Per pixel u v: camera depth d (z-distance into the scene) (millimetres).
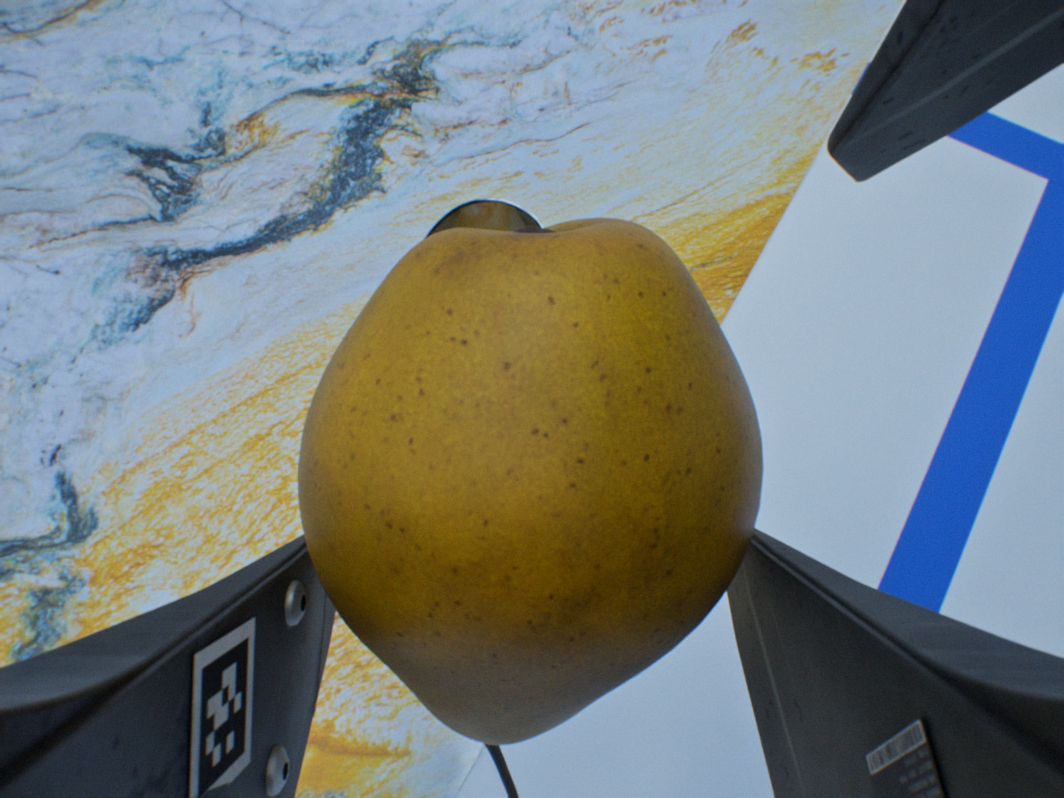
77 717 68
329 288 325
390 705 270
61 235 333
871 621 90
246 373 312
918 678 78
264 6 377
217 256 330
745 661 134
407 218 336
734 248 332
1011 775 64
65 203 338
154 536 289
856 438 305
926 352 317
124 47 368
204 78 362
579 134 352
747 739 268
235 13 375
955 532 292
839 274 329
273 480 297
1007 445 304
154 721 79
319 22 373
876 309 324
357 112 355
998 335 320
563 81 362
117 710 73
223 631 95
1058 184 345
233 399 308
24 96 358
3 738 59
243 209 338
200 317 320
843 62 366
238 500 294
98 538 289
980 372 314
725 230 335
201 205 338
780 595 116
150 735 79
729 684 274
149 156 347
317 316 320
